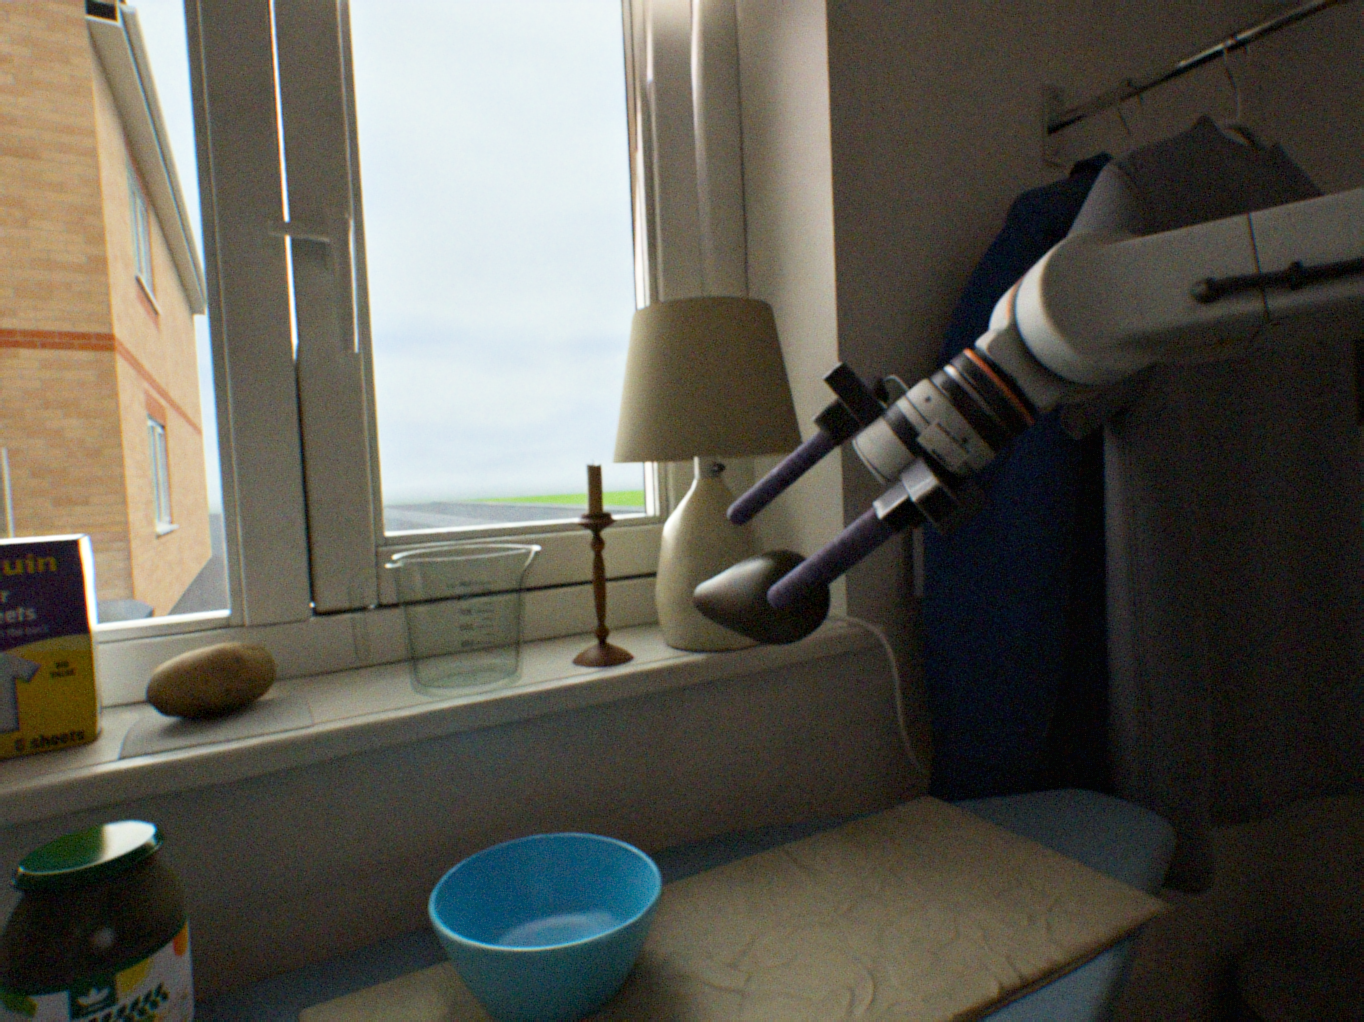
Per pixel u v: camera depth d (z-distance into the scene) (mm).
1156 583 672
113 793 485
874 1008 448
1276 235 385
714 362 685
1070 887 565
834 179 802
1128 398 666
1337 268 365
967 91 901
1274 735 818
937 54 875
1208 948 1205
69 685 533
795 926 533
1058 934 510
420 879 604
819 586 504
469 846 622
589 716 673
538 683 643
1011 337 448
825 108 802
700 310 692
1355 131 1152
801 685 792
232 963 541
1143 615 681
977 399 448
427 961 518
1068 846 631
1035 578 753
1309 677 847
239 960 543
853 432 511
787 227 869
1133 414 669
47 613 526
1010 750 756
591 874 548
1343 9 1156
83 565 537
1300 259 379
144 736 548
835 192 803
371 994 483
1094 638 788
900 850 631
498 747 633
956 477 466
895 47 842
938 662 789
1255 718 796
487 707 603
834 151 802
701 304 693
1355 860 1207
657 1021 447
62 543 531
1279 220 386
